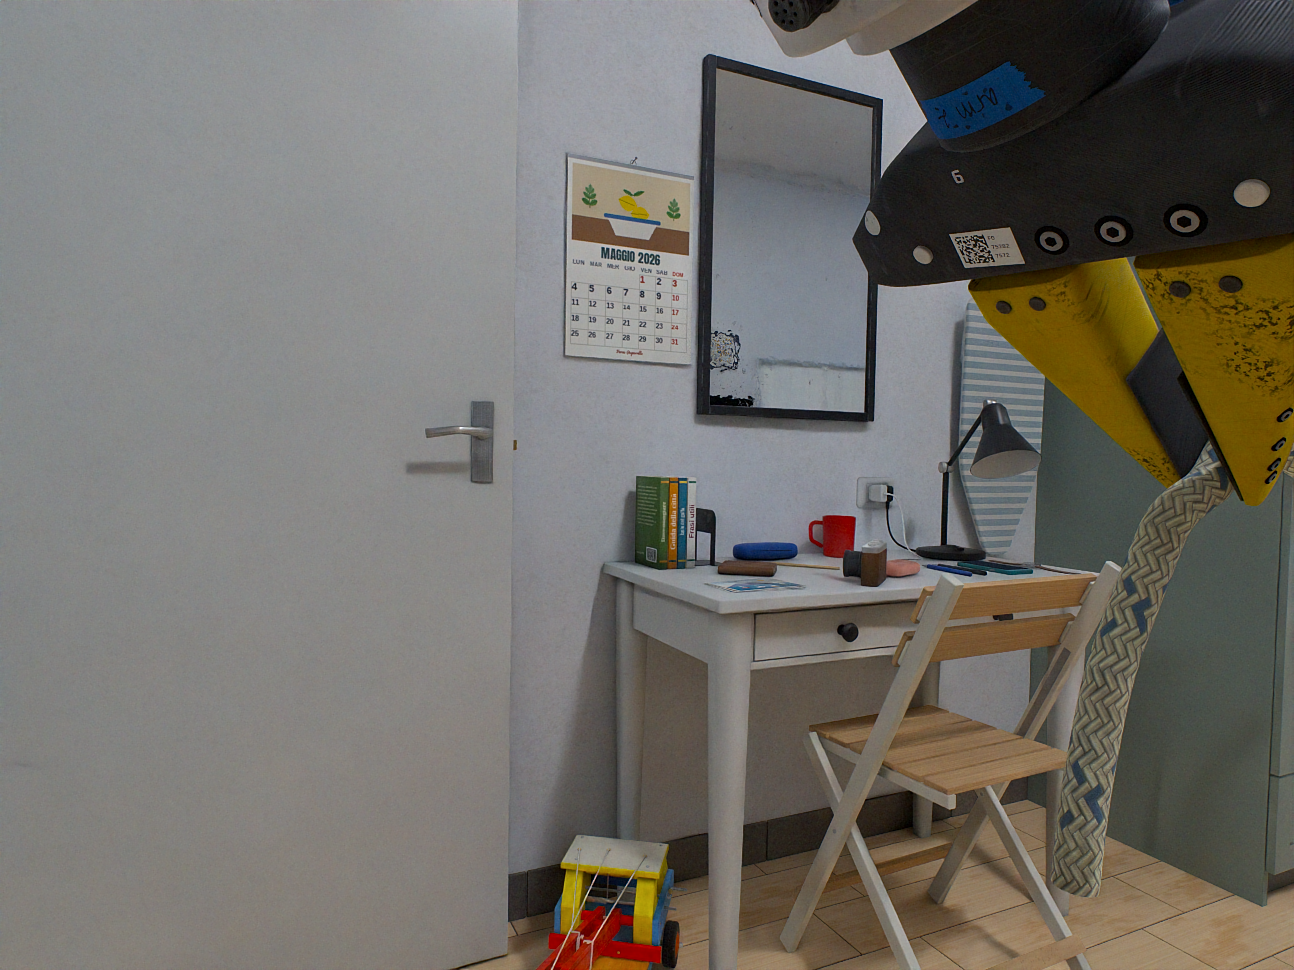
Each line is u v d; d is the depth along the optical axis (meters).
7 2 1.171
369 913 1.457
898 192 0.216
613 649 1.789
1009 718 2.333
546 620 1.720
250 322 1.331
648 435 1.805
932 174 0.203
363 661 1.435
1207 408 0.209
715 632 1.377
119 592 1.263
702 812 1.904
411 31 1.429
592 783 1.781
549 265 1.691
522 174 1.659
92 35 1.218
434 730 1.498
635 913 1.444
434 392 1.473
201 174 1.291
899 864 1.706
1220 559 1.891
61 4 1.200
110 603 1.258
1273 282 0.170
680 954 1.603
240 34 1.308
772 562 1.674
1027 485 2.254
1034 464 1.758
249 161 1.321
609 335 1.746
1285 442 0.210
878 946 1.641
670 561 1.675
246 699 1.351
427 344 1.464
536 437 1.694
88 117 1.220
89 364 1.233
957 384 2.195
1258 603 1.819
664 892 1.530
